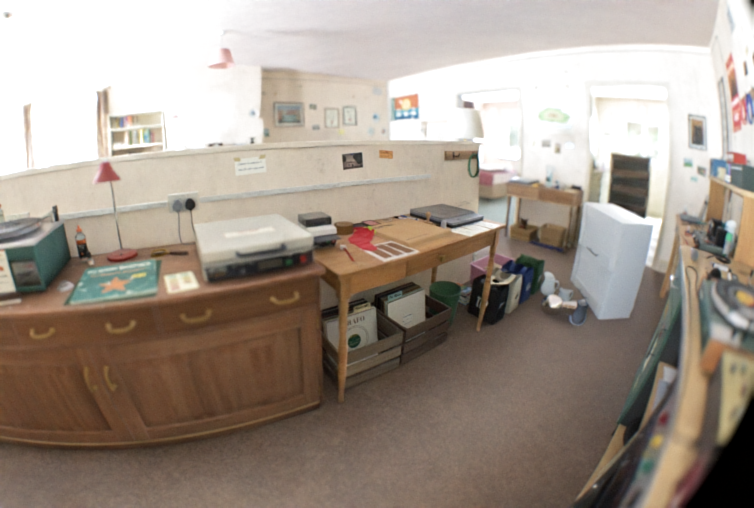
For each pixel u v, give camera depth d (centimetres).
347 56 414.6
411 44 345.6
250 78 450.4
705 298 22.2
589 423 71.3
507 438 86.4
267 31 300.8
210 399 99.5
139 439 88.3
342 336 121.6
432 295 186.7
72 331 74.9
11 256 72.1
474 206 232.5
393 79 576.4
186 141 427.1
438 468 82.4
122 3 179.7
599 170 339.5
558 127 292.7
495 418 100.4
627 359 94.8
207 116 433.8
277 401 113.4
